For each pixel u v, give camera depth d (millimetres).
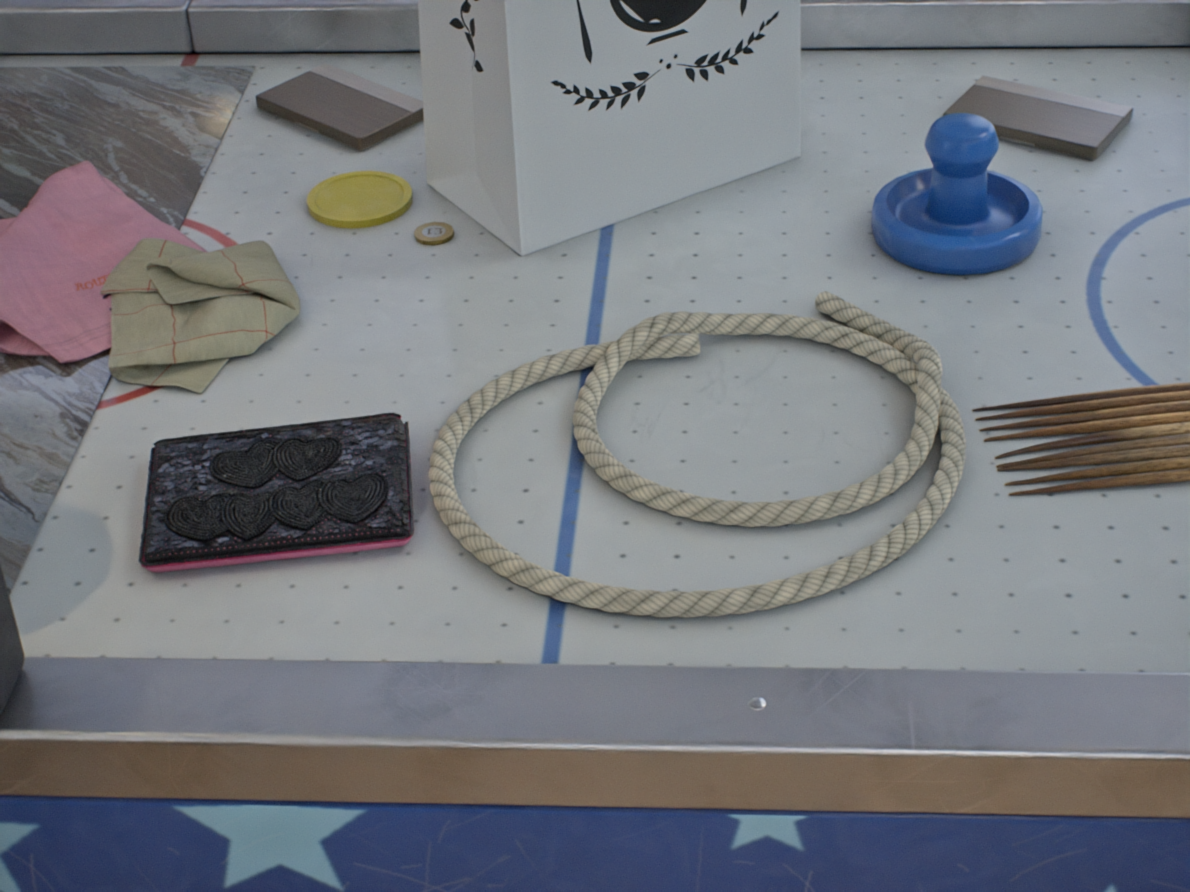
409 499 992
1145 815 818
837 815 830
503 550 954
